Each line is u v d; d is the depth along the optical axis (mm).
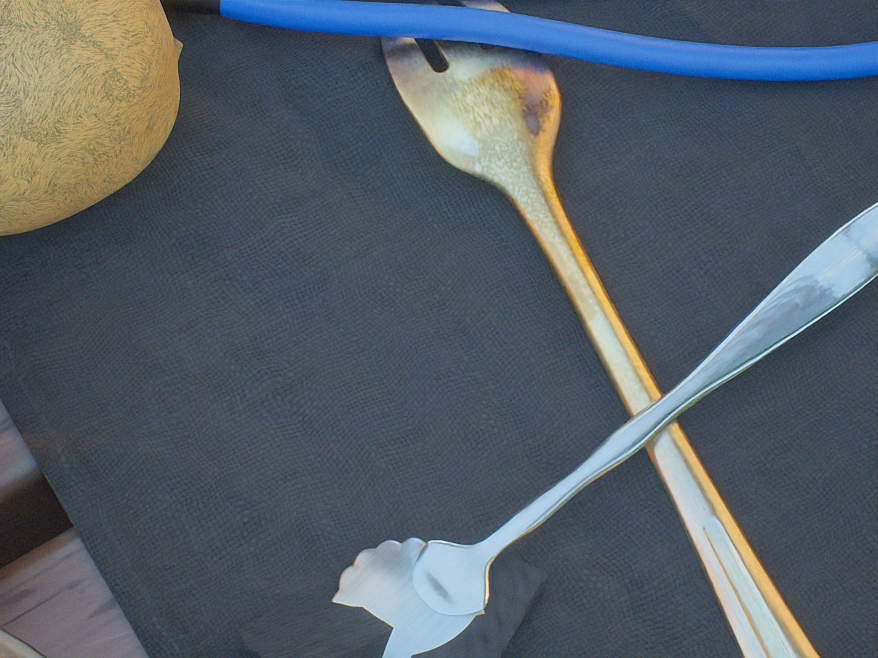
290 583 355
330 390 370
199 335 374
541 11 400
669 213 383
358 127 391
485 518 360
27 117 347
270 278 379
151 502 362
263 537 359
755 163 386
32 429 368
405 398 369
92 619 355
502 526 352
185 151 390
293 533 359
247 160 388
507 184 378
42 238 383
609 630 351
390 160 388
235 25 401
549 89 383
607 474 362
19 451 368
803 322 366
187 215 384
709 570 352
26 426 368
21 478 367
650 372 367
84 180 360
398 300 377
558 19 400
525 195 378
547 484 362
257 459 365
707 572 352
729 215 382
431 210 384
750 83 392
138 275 380
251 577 356
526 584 350
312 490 362
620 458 357
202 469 364
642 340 372
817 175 385
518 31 382
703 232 381
